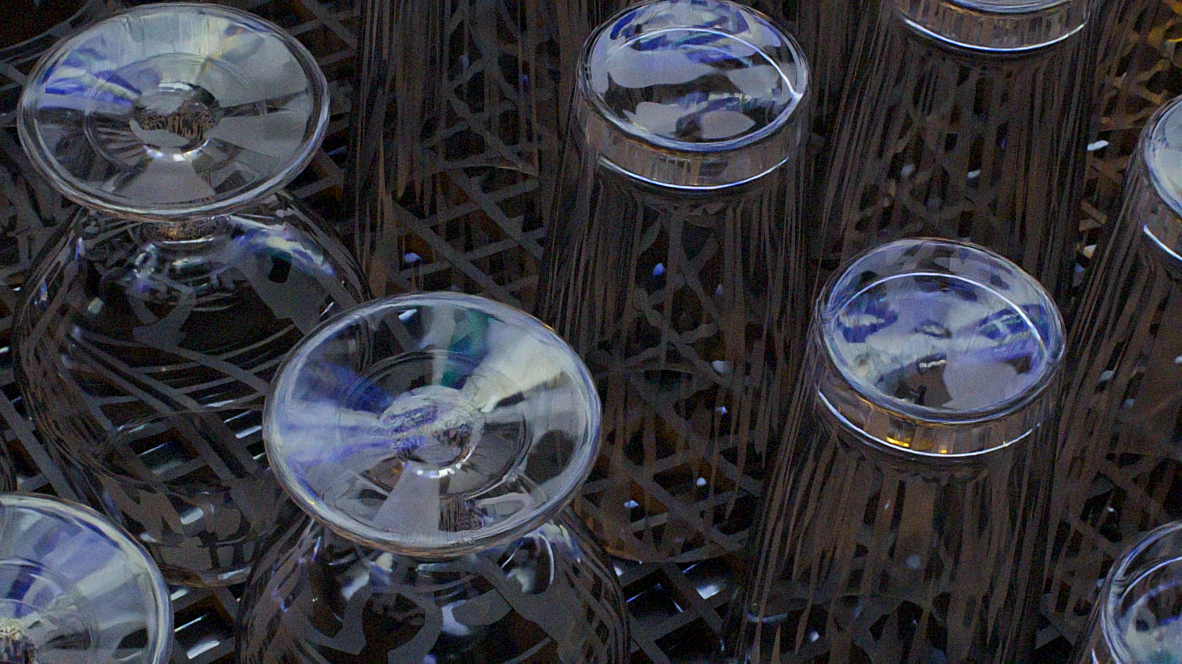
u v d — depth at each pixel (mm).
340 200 908
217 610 804
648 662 793
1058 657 811
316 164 913
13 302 866
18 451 838
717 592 807
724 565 827
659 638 796
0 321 862
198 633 805
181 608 796
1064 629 803
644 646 793
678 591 808
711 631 799
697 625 804
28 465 841
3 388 847
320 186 904
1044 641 801
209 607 803
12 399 852
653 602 818
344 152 930
